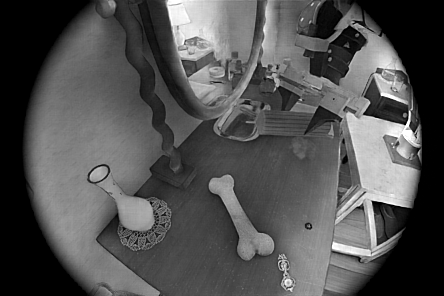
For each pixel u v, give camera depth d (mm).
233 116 601
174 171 404
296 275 274
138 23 196
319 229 327
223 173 436
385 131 631
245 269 287
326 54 249
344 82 1255
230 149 494
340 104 264
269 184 408
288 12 1120
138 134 393
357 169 518
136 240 328
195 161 468
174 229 343
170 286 271
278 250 306
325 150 475
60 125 239
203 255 307
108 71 284
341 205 569
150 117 411
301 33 257
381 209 1039
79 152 280
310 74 293
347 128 667
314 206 362
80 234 316
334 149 476
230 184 378
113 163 353
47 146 228
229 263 296
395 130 634
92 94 272
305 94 690
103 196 351
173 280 278
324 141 500
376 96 980
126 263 297
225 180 379
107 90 294
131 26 191
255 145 501
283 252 303
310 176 417
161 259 303
